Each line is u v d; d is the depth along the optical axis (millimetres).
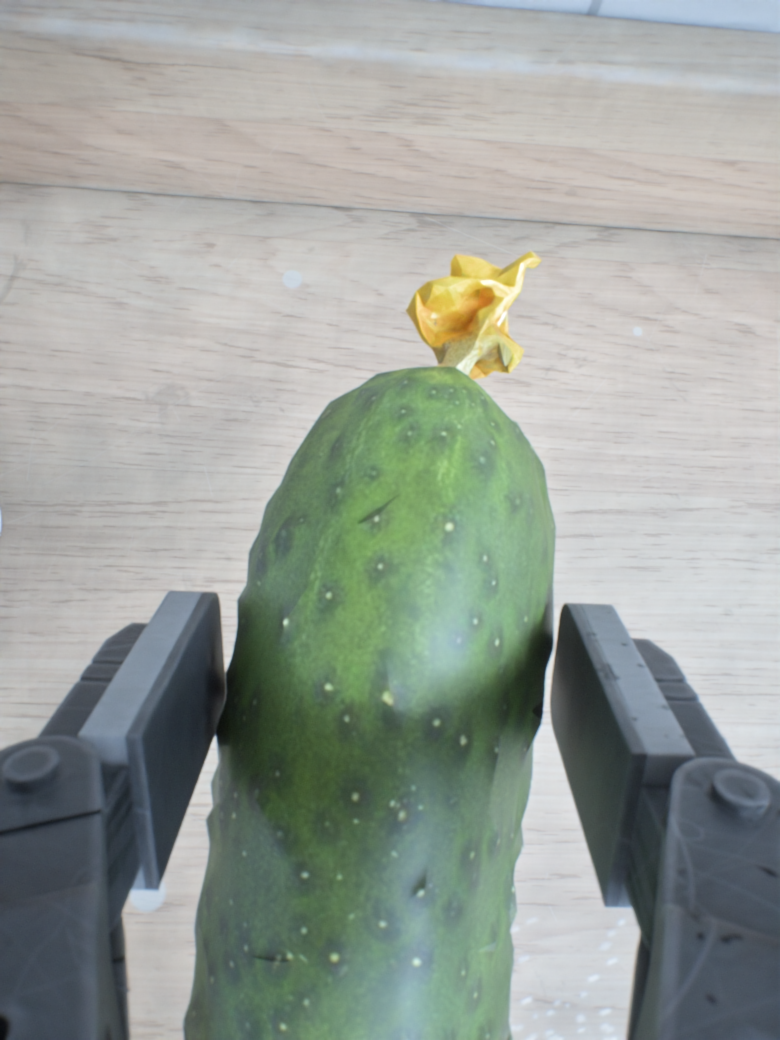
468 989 100
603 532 322
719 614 319
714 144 290
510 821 107
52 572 301
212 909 103
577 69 258
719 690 313
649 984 58
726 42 263
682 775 75
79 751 76
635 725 84
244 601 110
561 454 327
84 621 299
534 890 294
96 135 296
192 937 281
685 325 342
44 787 71
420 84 265
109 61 259
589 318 339
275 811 95
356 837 92
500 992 109
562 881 295
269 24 251
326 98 273
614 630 103
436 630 95
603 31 260
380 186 321
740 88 263
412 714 93
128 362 319
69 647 297
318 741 94
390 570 94
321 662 95
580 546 320
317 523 101
